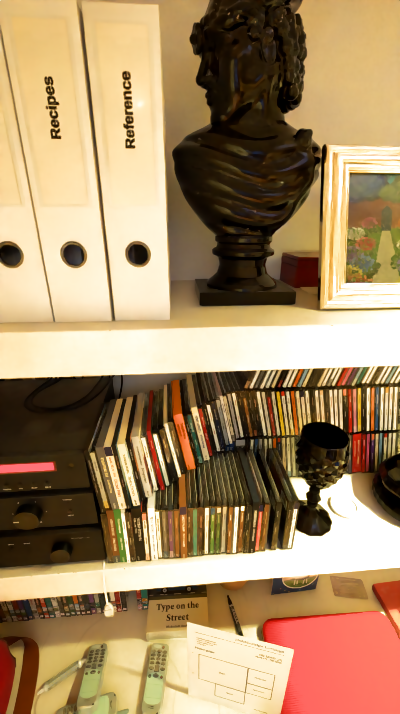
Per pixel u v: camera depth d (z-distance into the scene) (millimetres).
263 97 423
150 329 401
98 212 374
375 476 739
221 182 440
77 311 418
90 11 307
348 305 478
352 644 826
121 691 766
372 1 550
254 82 410
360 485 755
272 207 462
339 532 642
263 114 433
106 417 552
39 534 541
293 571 617
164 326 409
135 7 308
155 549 578
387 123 624
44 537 542
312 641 832
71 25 308
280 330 415
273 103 432
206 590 935
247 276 506
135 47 318
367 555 616
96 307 418
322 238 466
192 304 513
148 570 580
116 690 767
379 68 588
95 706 712
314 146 450
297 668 782
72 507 525
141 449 517
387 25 565
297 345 426
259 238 484
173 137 604
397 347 440
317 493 633
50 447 494
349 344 432
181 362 422
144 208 378
